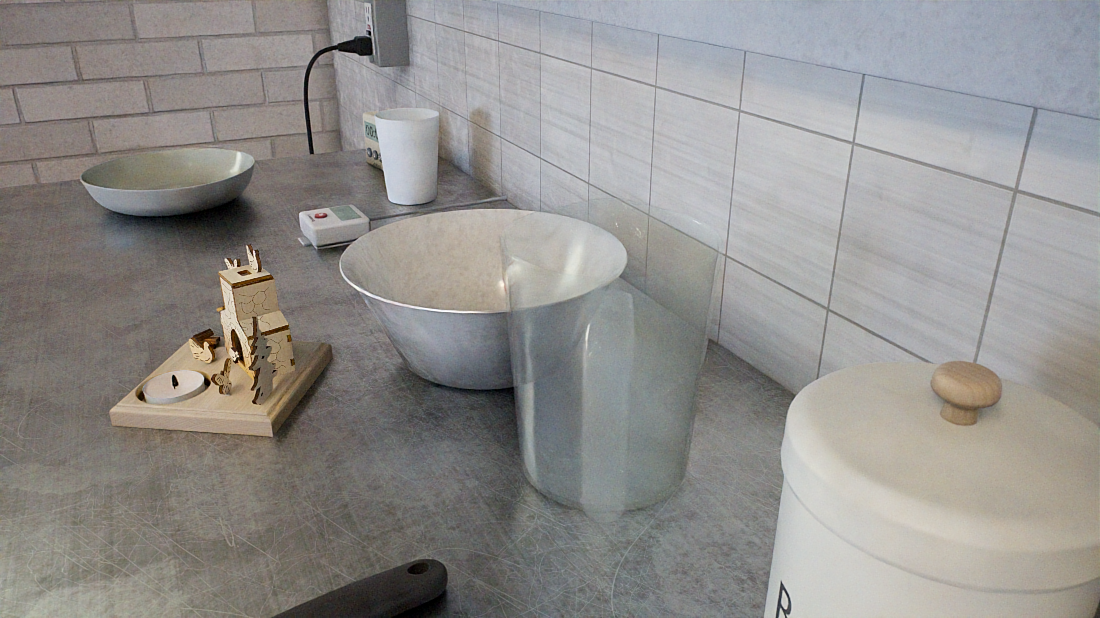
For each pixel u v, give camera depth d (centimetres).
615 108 73.8
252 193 102.8
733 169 60.5
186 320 69.8
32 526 45.9
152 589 41.5
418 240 68.3
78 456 51.9
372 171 112.0
